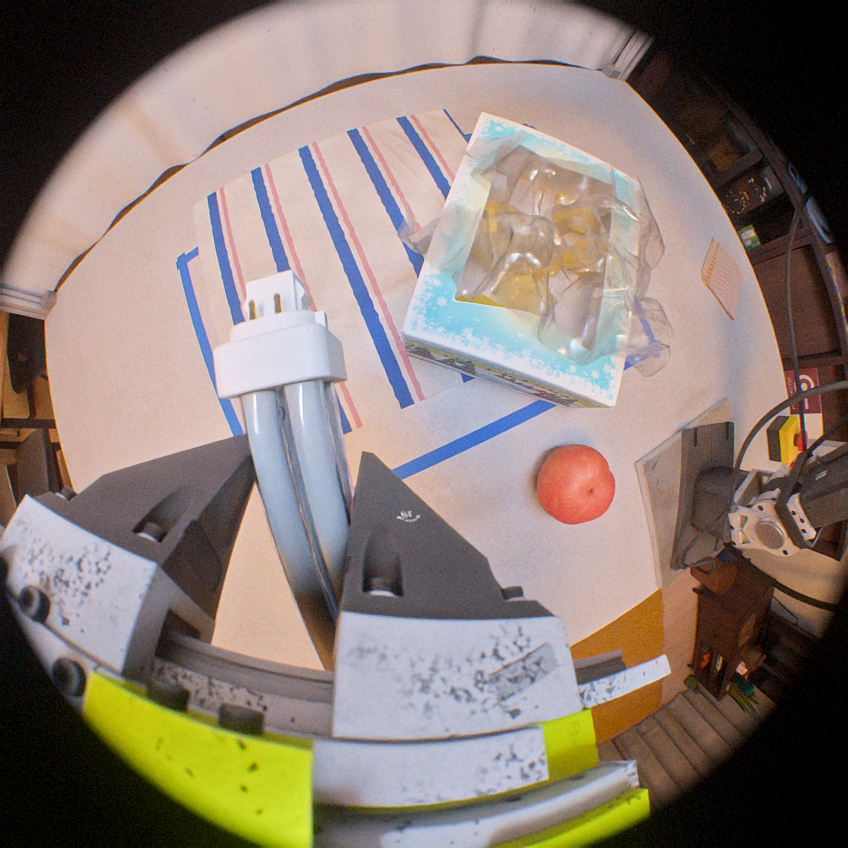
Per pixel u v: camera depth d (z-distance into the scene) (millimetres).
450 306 232
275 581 329
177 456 67
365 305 315
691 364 338
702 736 823
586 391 241
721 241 330
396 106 298
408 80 294
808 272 292
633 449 339
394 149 303
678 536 326
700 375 339
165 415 311
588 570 346
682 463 325
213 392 313
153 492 51
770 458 353
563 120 308
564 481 268
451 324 233
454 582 57
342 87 518
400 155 304
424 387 322
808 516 132
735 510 235
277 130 292
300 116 292
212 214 297
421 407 325
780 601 765
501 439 330
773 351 347
